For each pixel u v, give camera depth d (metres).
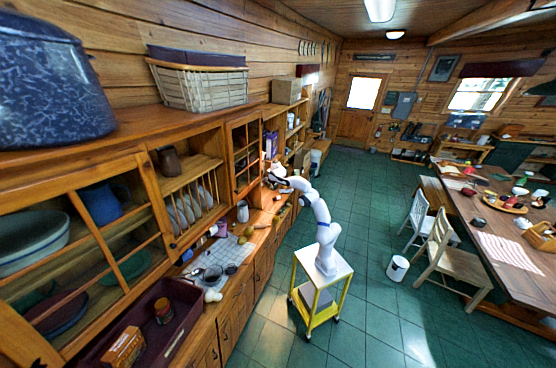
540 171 5.295
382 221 3.565
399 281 2.613
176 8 1.197
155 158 1.238
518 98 4.898
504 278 1.917
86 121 0.645
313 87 4.045
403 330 2.190
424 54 5.043
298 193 3.009
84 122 0.641
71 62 0.608
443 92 5.199
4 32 0.513
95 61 0.936
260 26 1.946
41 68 0.560
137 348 1.135
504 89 5.004
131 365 1.127
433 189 3.712
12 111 0.551
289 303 2.274
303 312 2.018
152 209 0.936
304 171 3.049
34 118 0.572
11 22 0.531
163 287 1.340
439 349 2.107
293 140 2.800
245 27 1.746
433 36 4.314
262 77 2.173
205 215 1.429
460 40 4.784
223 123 1.248
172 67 0.980
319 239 1.573
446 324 2.293
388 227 3.447
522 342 2.277
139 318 1.230
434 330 2.230
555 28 4.403
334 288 2.472
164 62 0.986
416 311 2.357
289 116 2.551
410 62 5.180
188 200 1.283
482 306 2.422
